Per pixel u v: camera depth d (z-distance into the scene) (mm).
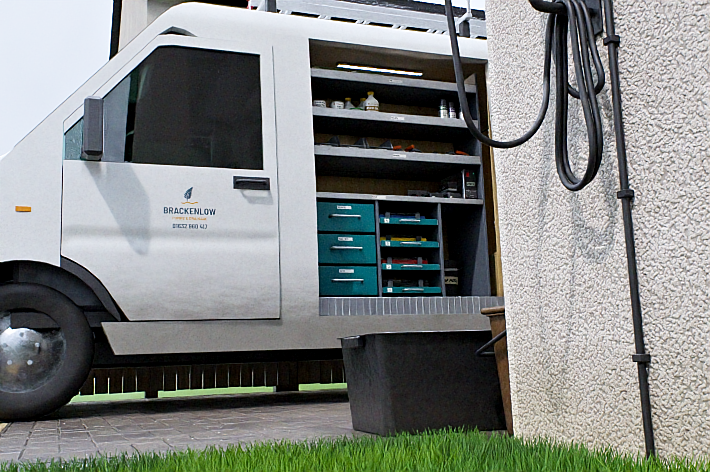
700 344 1272
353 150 4632
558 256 1635
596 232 1521
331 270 4472
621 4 1470
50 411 3735
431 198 4767
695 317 1283
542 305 1685
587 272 1544
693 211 1291
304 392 6125
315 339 4194
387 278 5119
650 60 1394
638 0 1427
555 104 1657
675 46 1338
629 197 1425
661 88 1367
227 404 4606
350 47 4648
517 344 1773
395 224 4724
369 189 5176
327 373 6648
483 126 6751
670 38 1350
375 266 4613
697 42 1293
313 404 4251
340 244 4518
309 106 4391
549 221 1667
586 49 1470
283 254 4170
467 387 2312
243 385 6379
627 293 1435
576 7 1495
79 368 3788
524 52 1773
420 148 5189
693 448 1282
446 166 4947
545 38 1546
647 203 1392
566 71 1545
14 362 3706
